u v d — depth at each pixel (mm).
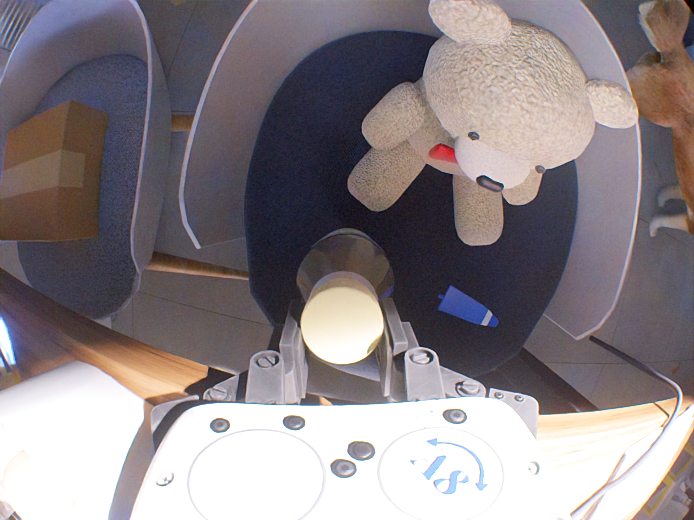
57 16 210
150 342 919
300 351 118
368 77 331
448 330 365
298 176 349
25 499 51
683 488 427
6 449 64
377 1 285
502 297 358
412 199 348
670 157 753
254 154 351
